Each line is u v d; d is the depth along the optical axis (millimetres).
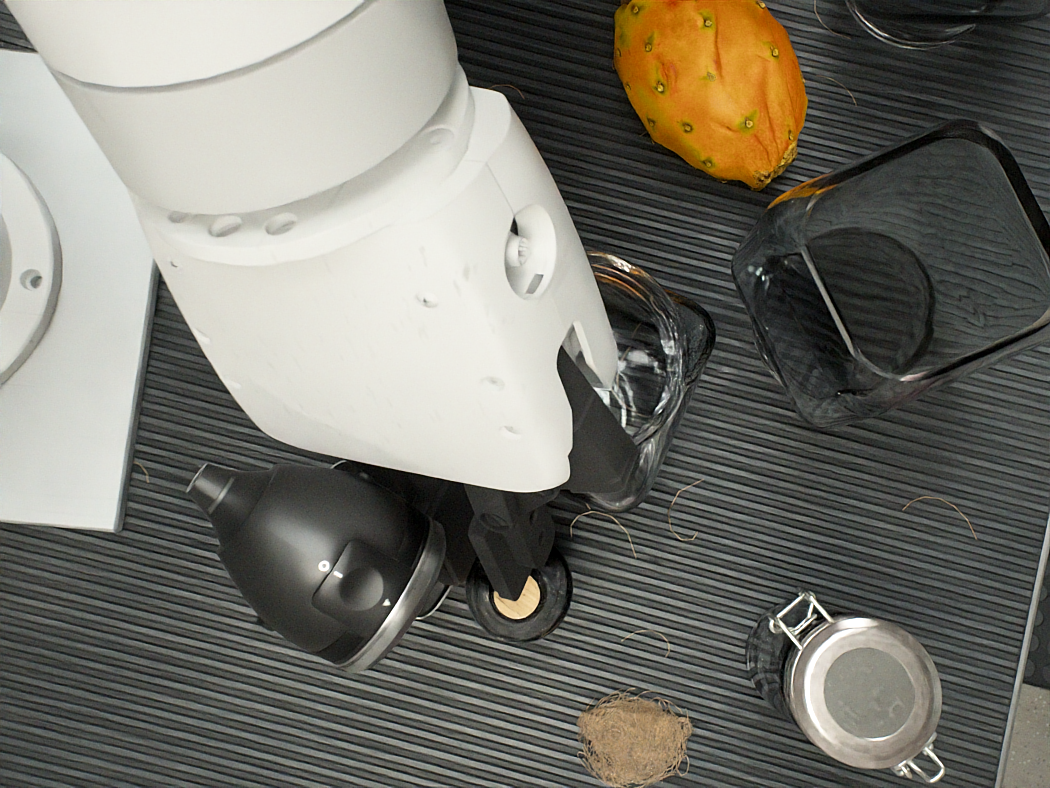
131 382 482
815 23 509
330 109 207
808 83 506
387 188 228
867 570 482
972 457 487
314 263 242
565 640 478
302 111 205
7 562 482
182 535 483
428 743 474
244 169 210
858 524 484
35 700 476
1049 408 489
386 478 334
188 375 491
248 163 209
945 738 474
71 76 206
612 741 462
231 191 214
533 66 507
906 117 504
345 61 204
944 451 487
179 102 200
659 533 483
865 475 486
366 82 209
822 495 485
